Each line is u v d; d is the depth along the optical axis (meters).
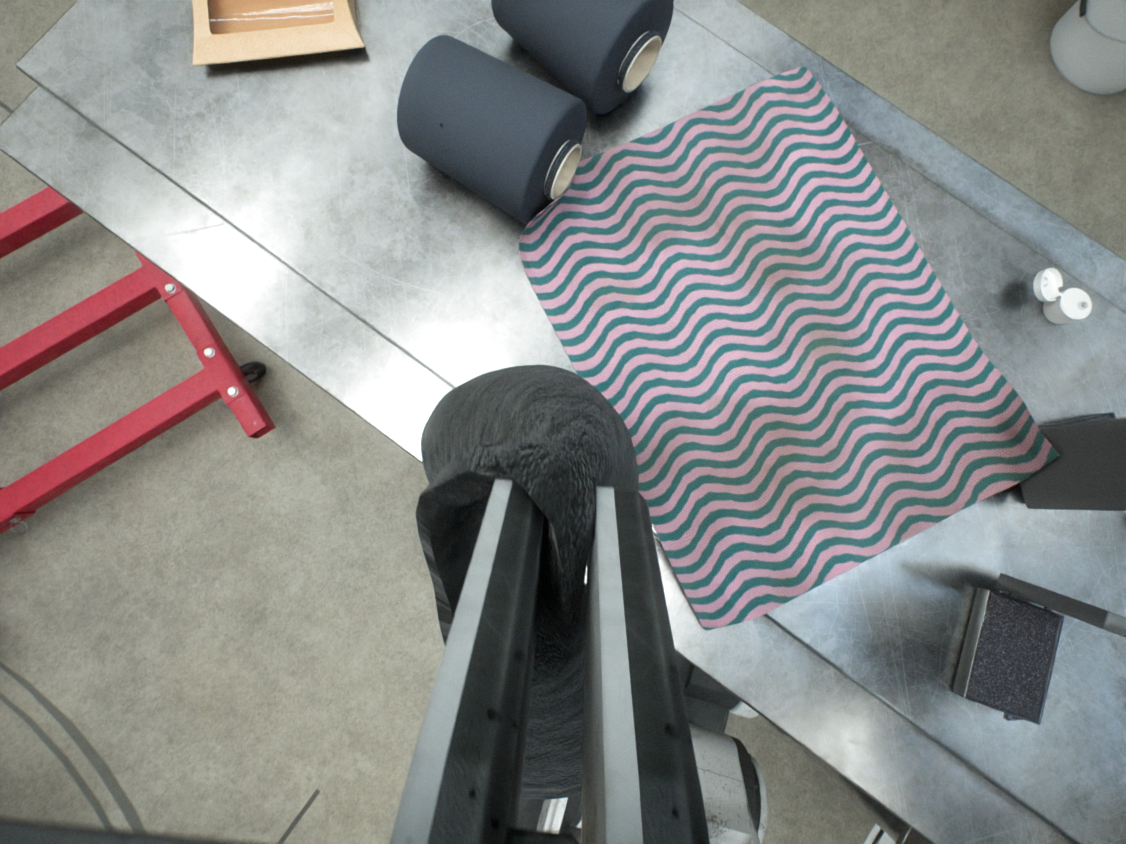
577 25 0.425
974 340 0.490
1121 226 1.451
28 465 1.283
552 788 0.173
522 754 0.070
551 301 0.482
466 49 0.417
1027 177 1.459
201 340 1.203
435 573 0.112
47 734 1.212
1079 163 1.470
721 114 0.510
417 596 1.275
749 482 0.468
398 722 1.239
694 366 0.479
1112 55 1.387
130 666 1.235
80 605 1.248
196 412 1.225
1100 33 1.365
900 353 0.487
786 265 0.493
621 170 0.500
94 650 1.237
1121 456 0.386
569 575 0.085
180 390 1.186
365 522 1.292
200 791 1.208
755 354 0.482
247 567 1.270
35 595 1.247
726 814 0.594
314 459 1.306
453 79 0.405
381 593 1.273
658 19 0.443
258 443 1.306
